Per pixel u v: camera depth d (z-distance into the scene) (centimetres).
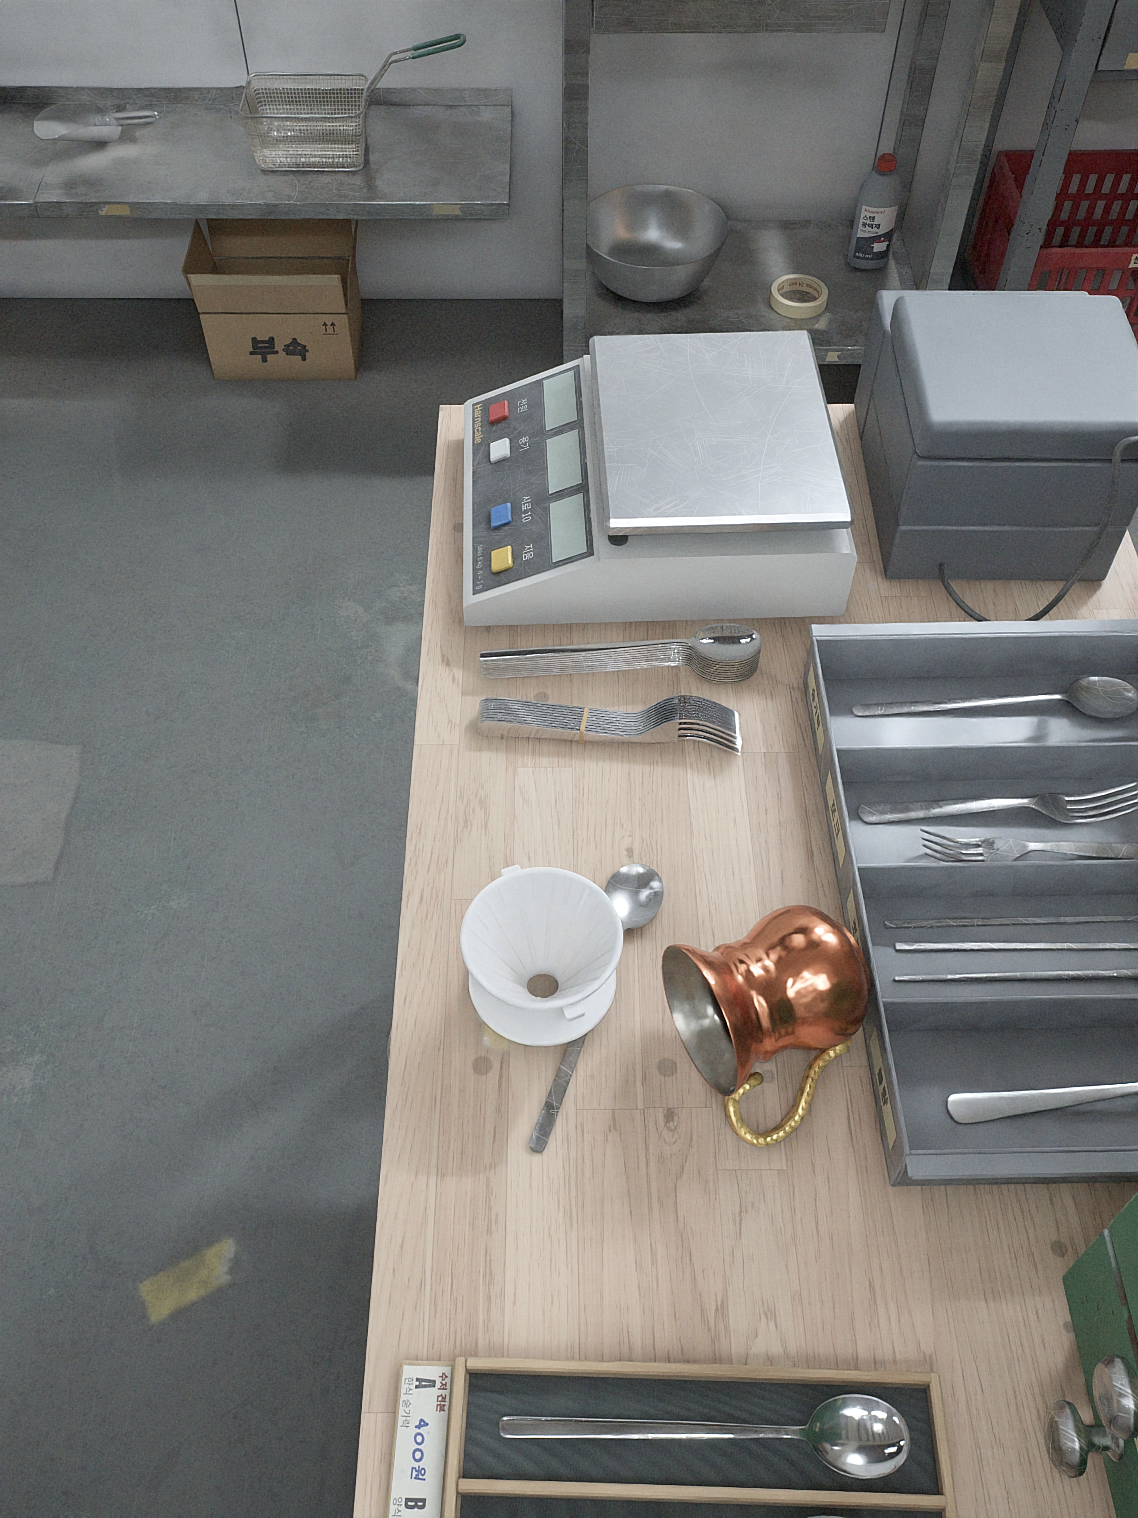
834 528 103.5
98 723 214.1
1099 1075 86.7
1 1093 176.9
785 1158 83.7
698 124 253.6
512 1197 82.2
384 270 276.6
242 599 230.4
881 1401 73.7
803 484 104.8
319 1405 154.5
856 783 100.5
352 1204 168.2
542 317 278.7
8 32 240.5
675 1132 84.7
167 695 217.6
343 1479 150.0
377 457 252.5
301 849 199.9
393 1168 83.3
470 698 105.9
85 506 244.2
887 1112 82.5
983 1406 75.3
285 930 191.6
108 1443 152.1
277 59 244.1
